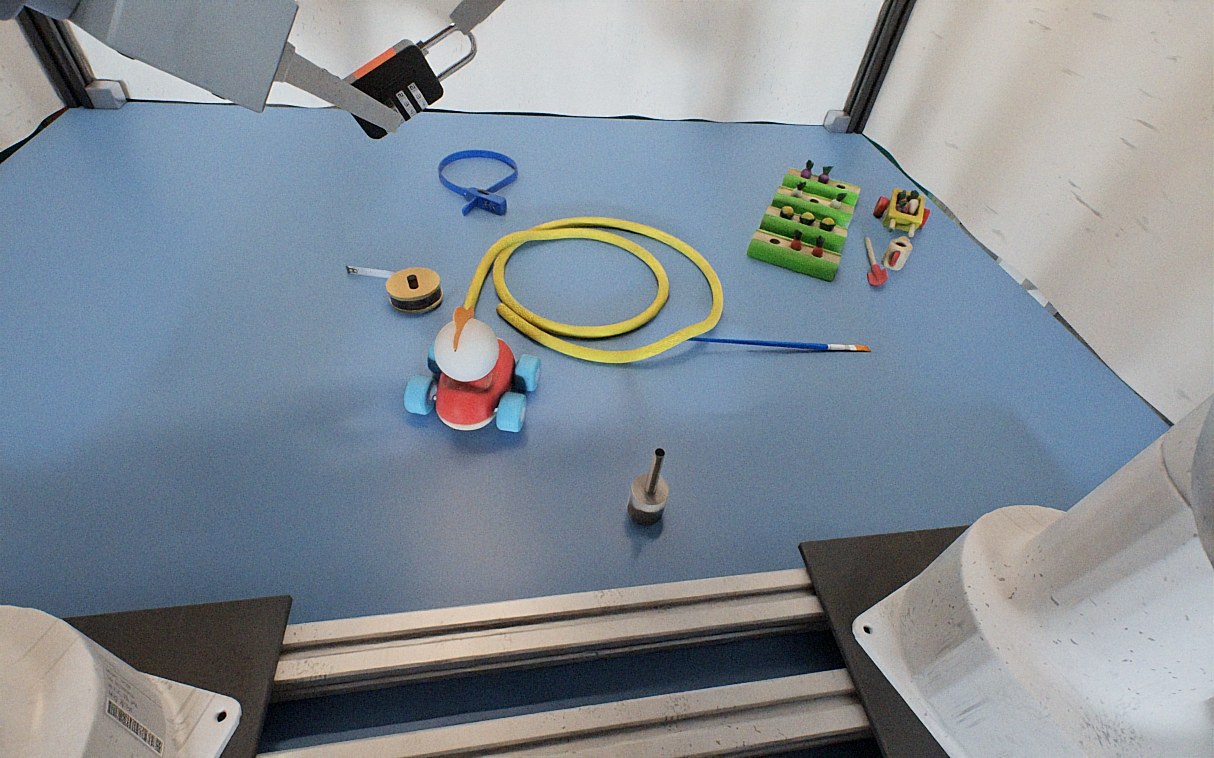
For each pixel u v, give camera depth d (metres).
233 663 0.290
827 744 0.319
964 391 0.540
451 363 0.408
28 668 0.215
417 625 0.317
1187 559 0.200
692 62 0.877
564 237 0.655
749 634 0.350
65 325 0.490
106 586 0.345
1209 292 0.501
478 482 0.420
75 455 0.404
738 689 0.310
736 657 0.351
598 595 0.339
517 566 0.378
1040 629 0.257
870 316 0.609
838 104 0.962
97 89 0.755
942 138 0.804
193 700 0.273
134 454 0.409
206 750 0.260
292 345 0.499
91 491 0.387
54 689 0.212
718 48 0.874
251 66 0.263
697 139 0.889
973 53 0.743
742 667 0.347
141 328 0.496
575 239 0.659
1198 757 0.233
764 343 0.546
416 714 0.314
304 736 0.302
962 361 0.571
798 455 0.467
